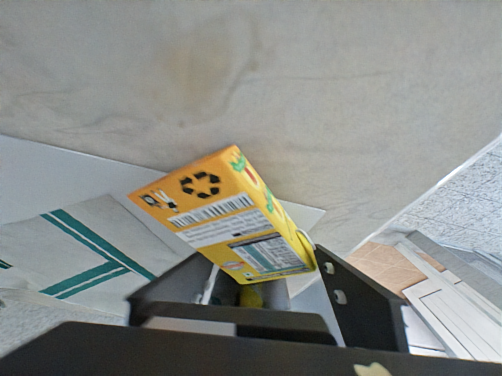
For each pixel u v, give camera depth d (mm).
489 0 59
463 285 1339
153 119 91
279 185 110
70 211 132
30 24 72
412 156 93
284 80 77
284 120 87
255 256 87
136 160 106
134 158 106
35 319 329
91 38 73
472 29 64
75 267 182
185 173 61
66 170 110
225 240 81
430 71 72
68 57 77
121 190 117
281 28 67
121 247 156
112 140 100
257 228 75
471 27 63
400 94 77
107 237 148
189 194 66
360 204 115
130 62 77
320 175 104
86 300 209
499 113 79
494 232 1186
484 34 64
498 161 898
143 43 73
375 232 131
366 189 107
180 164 106
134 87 83
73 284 201
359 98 79
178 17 67
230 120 89
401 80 74
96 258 168
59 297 210
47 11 69
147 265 172
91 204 126
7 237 159
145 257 163
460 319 1282
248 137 93
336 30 66
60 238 154
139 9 67
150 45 73
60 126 97
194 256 82
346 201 114
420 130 85
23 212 138
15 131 100
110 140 100
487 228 1170
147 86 82
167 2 65
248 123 89
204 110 87
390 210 116
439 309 1408
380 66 72
